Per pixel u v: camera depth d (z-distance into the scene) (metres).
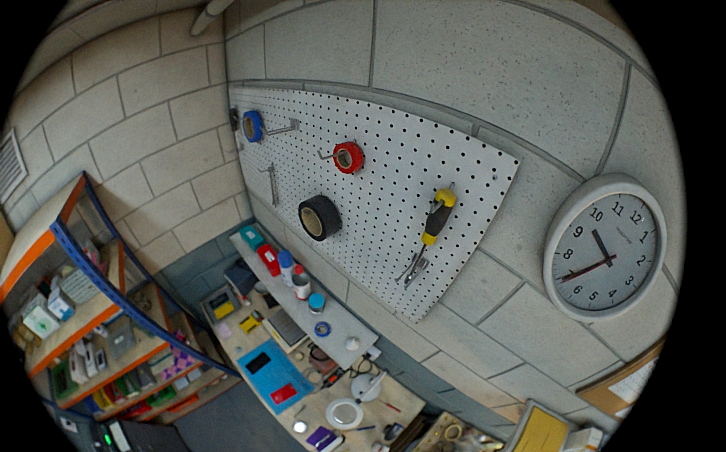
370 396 0.855
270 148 0.669
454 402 0.619
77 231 0.440
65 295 0.283
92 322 0.331
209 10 0.314
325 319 0.850
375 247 0.512
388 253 0.487
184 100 0.648
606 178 0.107
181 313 1.091
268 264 0.983
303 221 0.592
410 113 0.296
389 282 0.536
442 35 0.202
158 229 0.821
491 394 0.429
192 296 1.159
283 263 0.839
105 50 0.246
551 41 0.096
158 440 0.532
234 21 0.502
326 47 0.349
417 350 0.636
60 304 0.241
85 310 0.338
